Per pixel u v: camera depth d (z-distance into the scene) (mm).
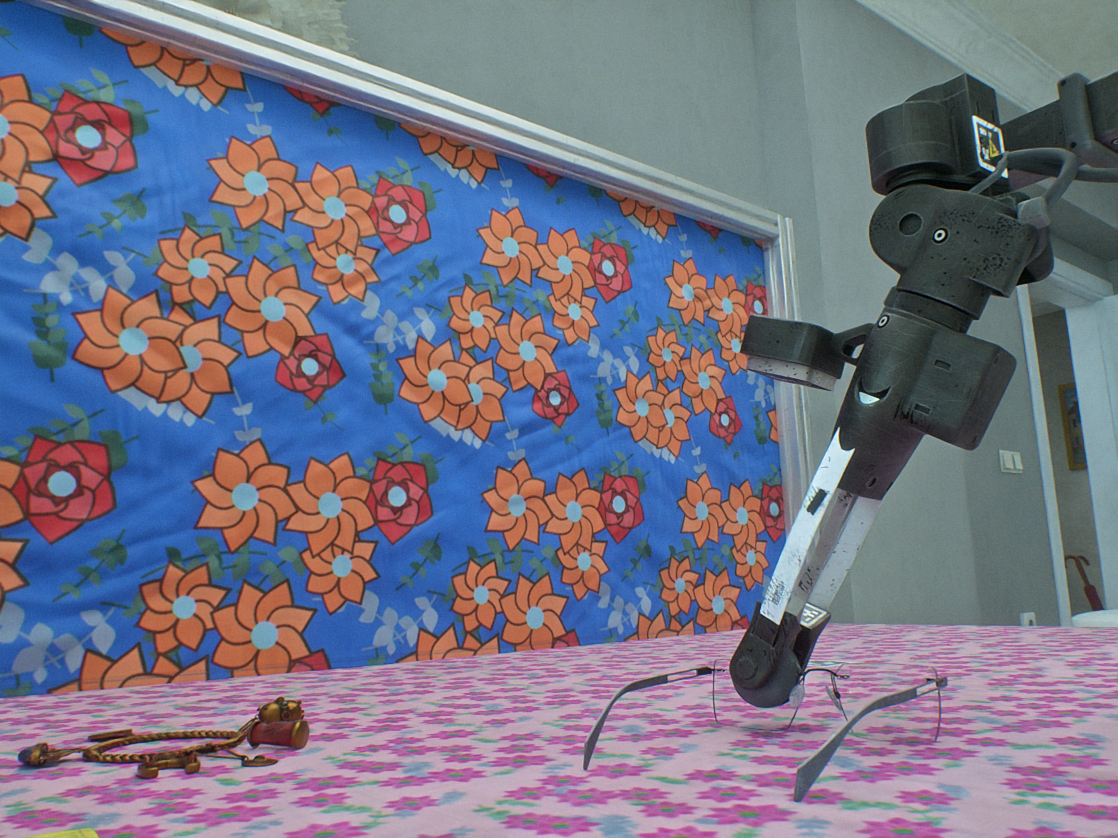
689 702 602
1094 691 570
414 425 1031
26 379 784
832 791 346
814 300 2365
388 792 371
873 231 468
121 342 841
